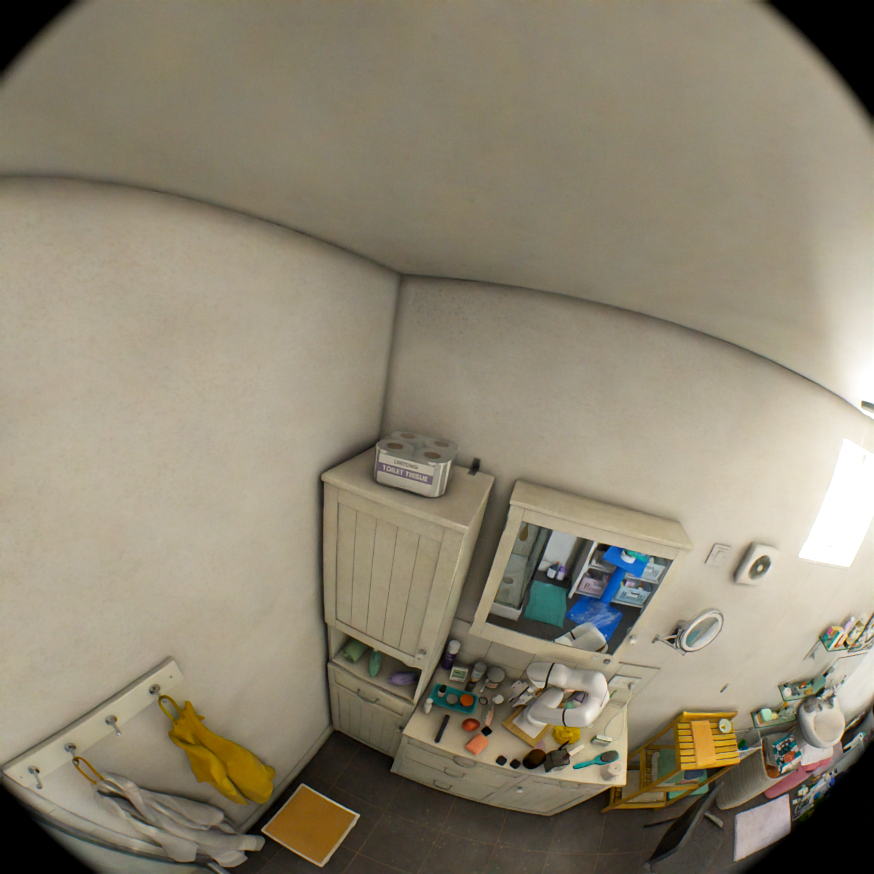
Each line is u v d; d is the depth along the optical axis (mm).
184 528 510
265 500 723
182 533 506
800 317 264
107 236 258
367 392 1063
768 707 636
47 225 164
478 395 1052
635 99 107
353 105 180
